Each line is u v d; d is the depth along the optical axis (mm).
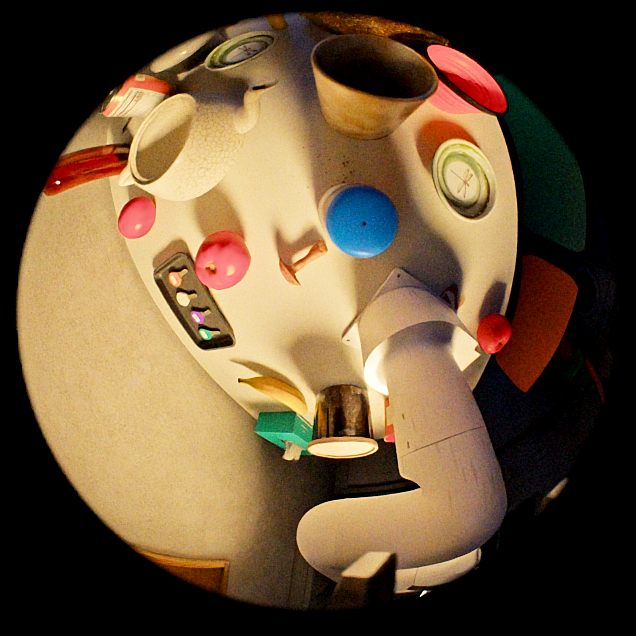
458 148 102
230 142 101
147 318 254
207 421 328
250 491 336
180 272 217
